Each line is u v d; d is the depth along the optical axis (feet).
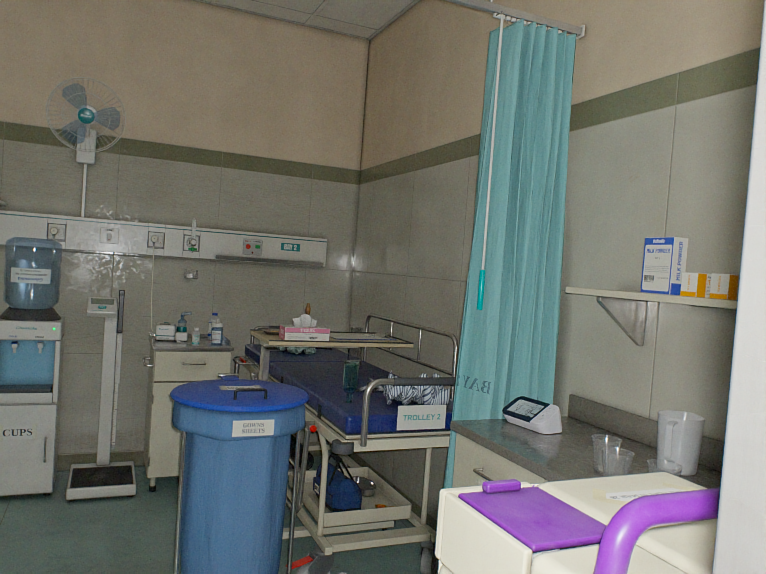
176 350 11.428
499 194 7.151
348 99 14.102
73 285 12.095
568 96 7.367
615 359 6.870
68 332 12.109
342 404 7.961
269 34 13.318
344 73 14.029
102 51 12.072
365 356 12.189
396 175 12.443
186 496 6.795
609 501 1.965
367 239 13.665
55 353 10.824
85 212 12.103
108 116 12.181
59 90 11.821
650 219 6.527
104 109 12.146
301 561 8.127
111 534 9.637
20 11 11.495
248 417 6.484
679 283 5.689
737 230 5.613
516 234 7.126
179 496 6.665
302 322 9.565
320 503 8.428
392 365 12.146
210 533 6.627
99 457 11.945
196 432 6.501
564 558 1.546
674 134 6.302
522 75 7.197
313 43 13.708
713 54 5.958
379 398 8.489
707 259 5.879
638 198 6.691
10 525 9.690
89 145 11.430
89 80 12.012
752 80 5.555
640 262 6.619
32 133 11.670
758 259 0.783
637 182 6.715
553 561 1.532
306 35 13.635
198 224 12.953
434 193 10.936
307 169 13.802
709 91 5.954
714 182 5.854
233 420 6.427
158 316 12.748
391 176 12.664
